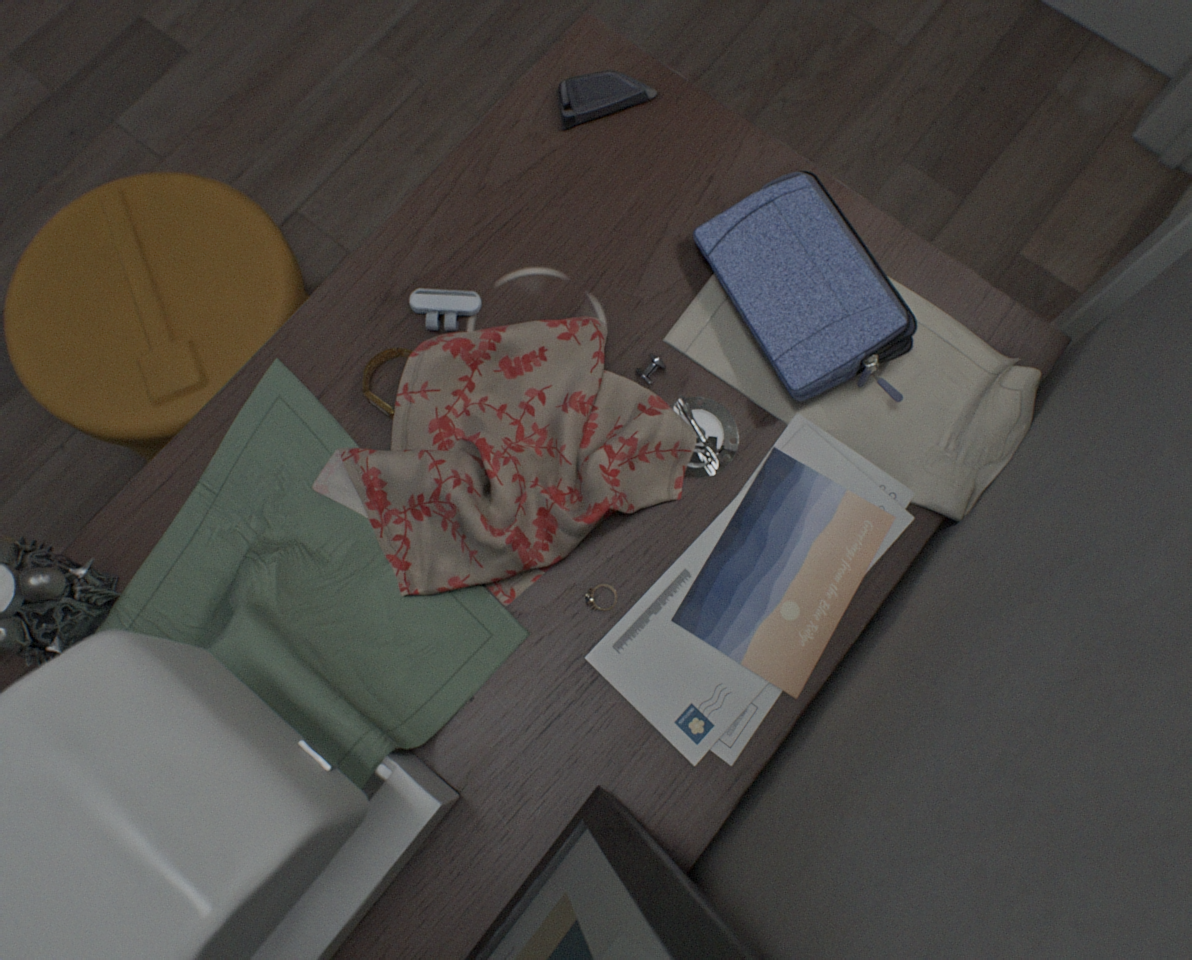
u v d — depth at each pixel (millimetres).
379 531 668
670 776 625
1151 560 323
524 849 614
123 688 370
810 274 671
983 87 1647
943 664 460
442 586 649
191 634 648
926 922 285
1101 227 1571
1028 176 1599
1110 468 438
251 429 693
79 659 371
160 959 327
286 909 434
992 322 712
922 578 649
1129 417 468
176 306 1109
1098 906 215
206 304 1109
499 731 634
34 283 1119
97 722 358
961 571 561
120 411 1074
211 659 465
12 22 1701
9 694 354
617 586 660
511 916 579
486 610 655
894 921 306
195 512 676
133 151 1626
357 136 1631
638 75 775
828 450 682
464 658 647
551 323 692
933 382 697
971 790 324
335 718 550
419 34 1687
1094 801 247
